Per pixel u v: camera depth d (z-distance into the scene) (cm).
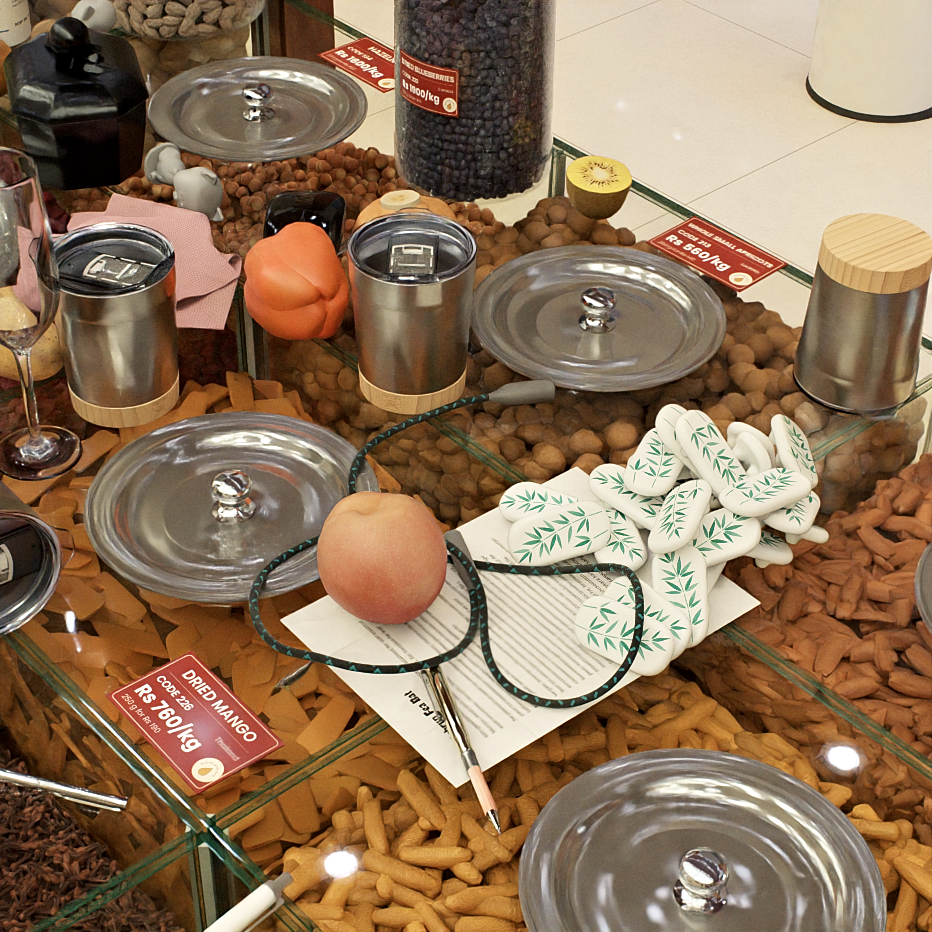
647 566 115.4
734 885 97.1
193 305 137.0
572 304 139.2
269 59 167.8
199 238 140.4
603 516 113.9
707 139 343.2
